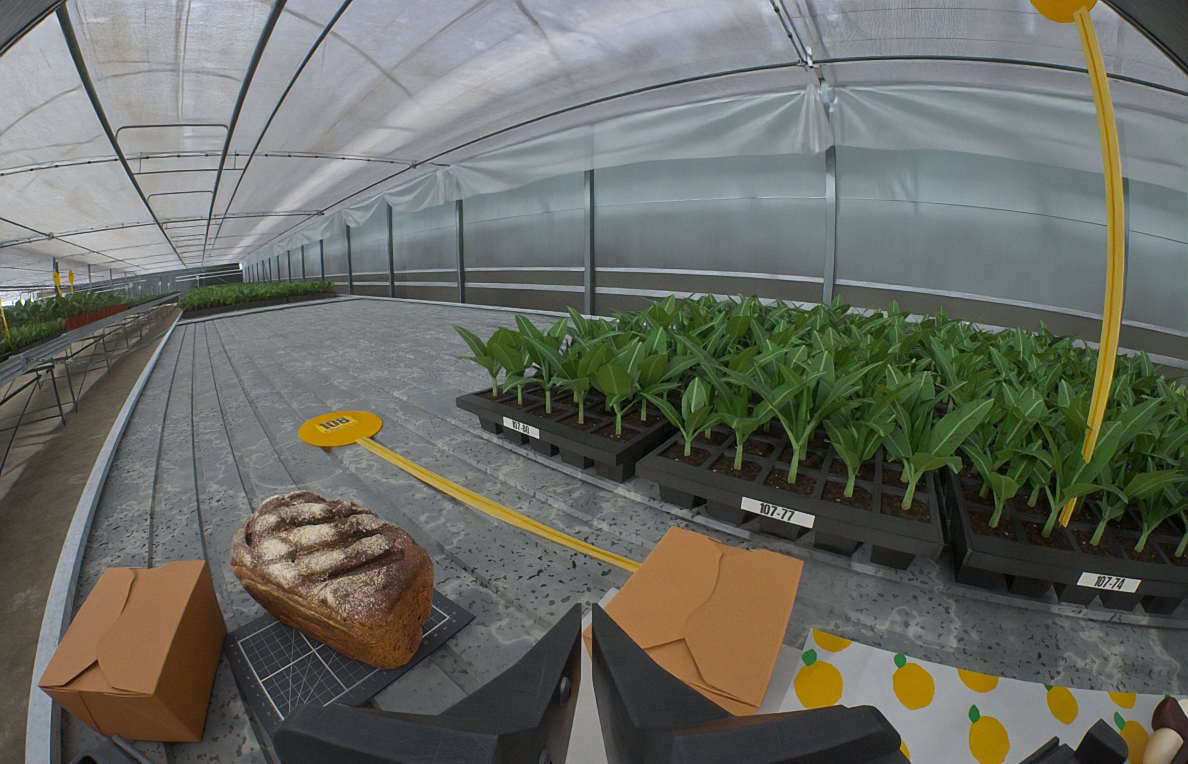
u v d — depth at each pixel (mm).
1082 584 160
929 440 309
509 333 641
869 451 332
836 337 675
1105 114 142
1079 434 221
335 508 265
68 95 1189
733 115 3450
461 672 239
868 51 2153
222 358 1155
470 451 586
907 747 140
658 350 558
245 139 3457
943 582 270
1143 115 1087
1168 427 214
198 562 206
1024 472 237
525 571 345
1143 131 1125
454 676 234
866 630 250
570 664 75
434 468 530
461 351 1265
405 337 1500
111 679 89
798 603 295
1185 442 180
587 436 500
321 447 581
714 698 165
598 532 406
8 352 1071
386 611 202
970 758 113
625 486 496
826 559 342
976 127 2169
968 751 118
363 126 3957
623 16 2208
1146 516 141
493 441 637
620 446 472
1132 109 1148
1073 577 168
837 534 308
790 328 713
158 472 425
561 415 569
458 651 251
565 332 669
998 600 230
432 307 2528
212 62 1805
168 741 110
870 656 218
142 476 393
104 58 1125
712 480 391
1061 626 168
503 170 5463
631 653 74
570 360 595
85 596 173
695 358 566
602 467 514
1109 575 143
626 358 534
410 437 625
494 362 639
